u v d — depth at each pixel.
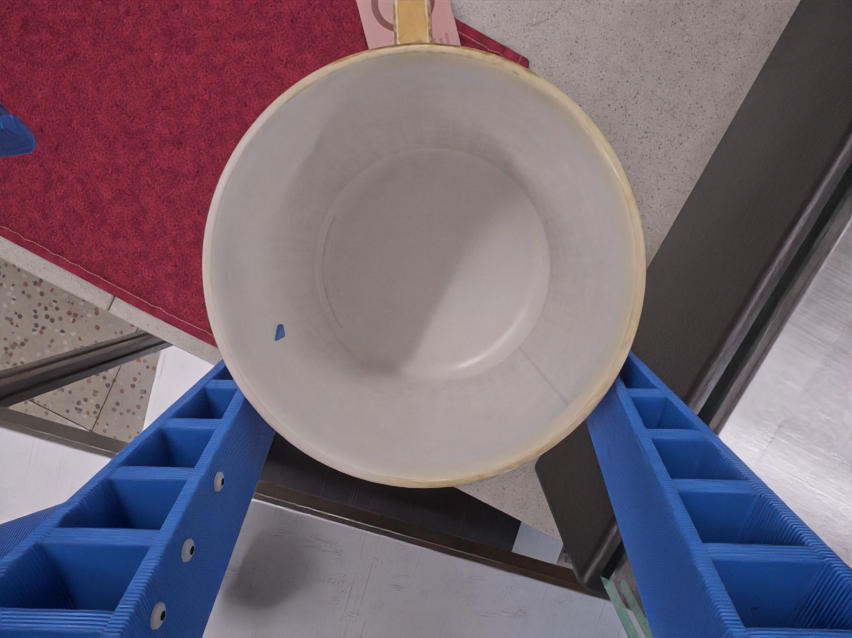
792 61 0.357
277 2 0.417
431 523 1.213
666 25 0.415
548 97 0.077
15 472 0.669
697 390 0.279
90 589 0.065
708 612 0.056
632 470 0.078
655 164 0.428
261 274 0.099
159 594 0.058
